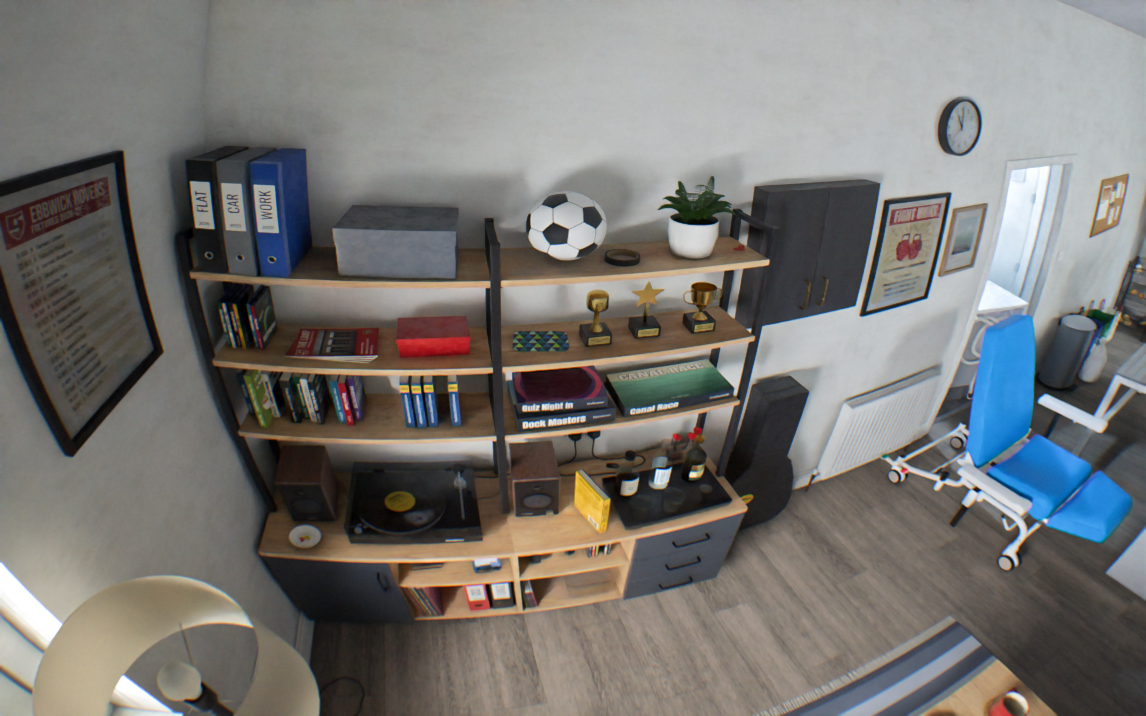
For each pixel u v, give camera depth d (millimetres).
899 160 1846
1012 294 2613
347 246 1085
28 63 501
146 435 642
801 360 1813
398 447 1388
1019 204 2910
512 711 659
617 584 1268
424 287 1119
